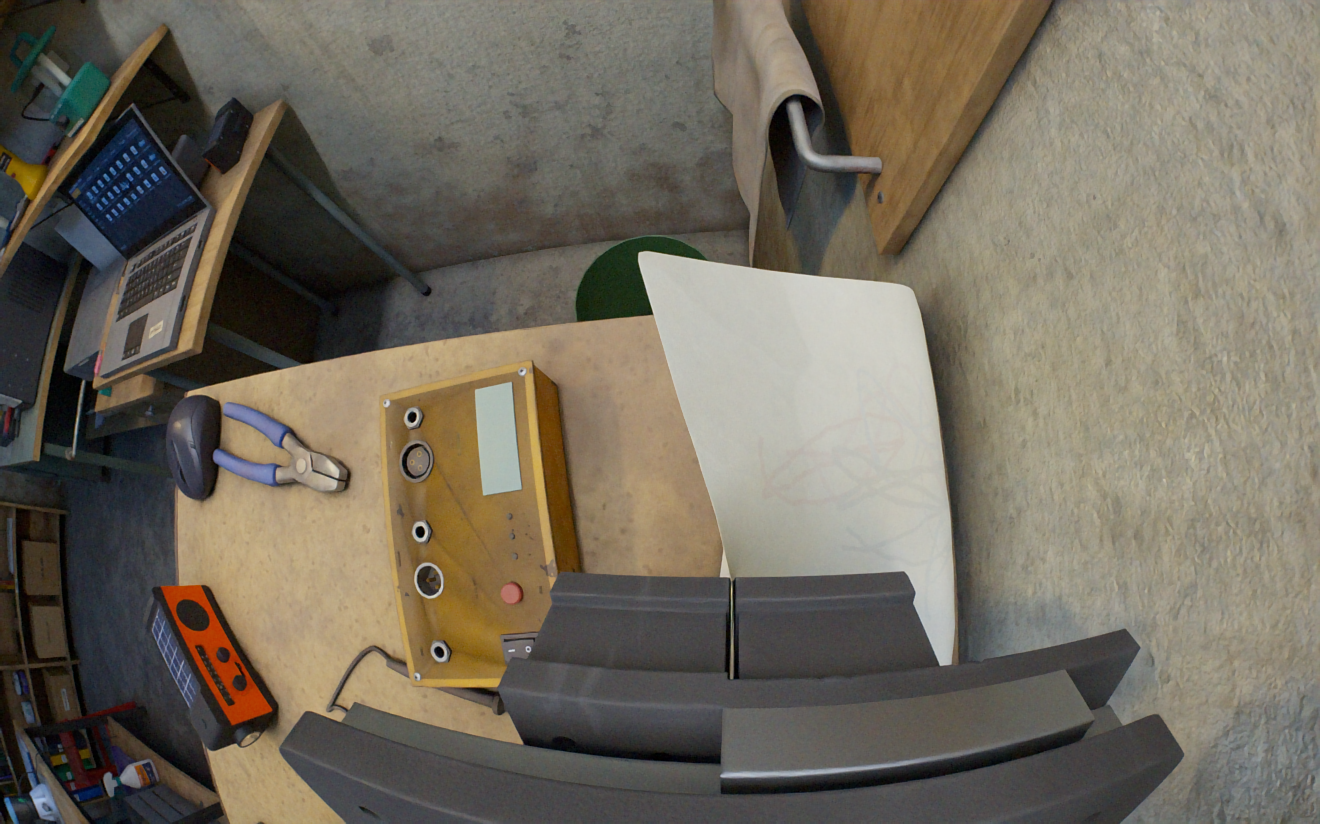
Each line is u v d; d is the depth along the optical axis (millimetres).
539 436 234
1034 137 150
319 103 563
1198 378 94
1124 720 113
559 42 593
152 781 620
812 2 340
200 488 258
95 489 1114
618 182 977
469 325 1174
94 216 323
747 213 1133
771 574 172
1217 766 64
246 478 265
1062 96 125
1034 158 154
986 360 223
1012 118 161
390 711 244
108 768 582
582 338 287
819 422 192
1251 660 65
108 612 998
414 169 812
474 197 948
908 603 61
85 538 1065
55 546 946
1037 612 180
